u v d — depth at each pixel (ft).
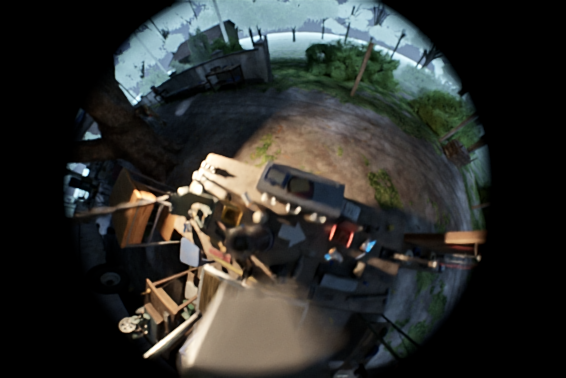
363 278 1.274
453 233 0.672
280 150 5.471
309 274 1.426
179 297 3.283
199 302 0.956
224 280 1.078
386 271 1.231
